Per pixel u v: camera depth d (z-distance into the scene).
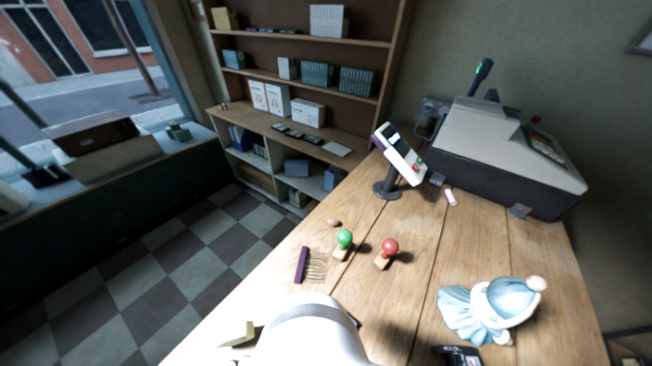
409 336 0.287
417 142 0.787
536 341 0.283
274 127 1.147
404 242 0.417
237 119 1.250
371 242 0.414
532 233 0.449
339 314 0.121
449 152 0.526
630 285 0.750
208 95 1.822
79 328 0.973
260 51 1.198
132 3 1.238
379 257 0.370
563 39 0.517
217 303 1.121
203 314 1.073
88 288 1.130
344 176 1.410
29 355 0.865
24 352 0.870
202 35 1.433
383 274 0.361
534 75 0.599
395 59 0.734
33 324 0.963
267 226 1.564
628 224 0.653
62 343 0.917
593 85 0.531
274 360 0.076
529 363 0.262
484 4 0.572
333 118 1.184
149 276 1.213
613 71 0.492
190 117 1.811
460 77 0.722
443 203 0.516
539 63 0.576
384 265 0.358
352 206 0.492
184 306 1.097
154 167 1.311
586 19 0.470
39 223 0.941
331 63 0.923
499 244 0.421
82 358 0.882
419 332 0.291
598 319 0.919
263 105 1.364
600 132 0.576
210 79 1.725
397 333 0.290
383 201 0.511
